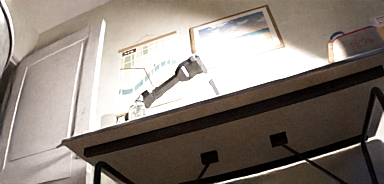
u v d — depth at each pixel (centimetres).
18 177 170.5
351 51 91.2
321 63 162.8
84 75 196.1
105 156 116.8
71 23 271.5
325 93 92.7
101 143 109.1
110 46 230.6
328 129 117.2
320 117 109.4
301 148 127.2
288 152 128.6
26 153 179.2
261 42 181.8
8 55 69.5
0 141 196.7
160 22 225.9
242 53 182.0
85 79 193.5
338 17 175.7
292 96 94.4
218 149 119.7
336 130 118.8
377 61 87.4
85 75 195.7
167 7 233.4
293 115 106.2
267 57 177.1
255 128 110.3
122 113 188.5
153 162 123.5
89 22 260.5
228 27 197.3
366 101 104.6
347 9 176.6
